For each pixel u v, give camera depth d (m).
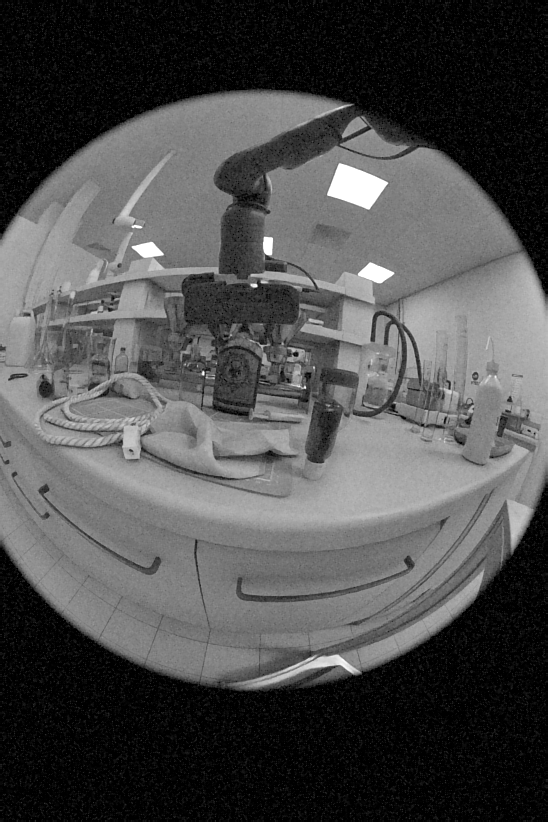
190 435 0.213
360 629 0.211
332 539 0.109
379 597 0.189
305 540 0.109
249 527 0.108
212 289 0.269
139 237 2.276
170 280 0.701
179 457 0.145
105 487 0.109
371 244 2.004
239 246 0.214
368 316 0.650
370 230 1.697
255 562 0.157
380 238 1.775
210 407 0.386
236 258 0.225
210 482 0.143
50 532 0.211
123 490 0.109
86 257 1.337
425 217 0.913
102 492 0.110
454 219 0.594
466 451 0.197
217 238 2.631
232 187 0.148
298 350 4.323
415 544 0.157
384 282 2.984
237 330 0.341
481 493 0.109
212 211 1.867
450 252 1.169
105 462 0.123
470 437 0.194
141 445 0.165
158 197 1.359
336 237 2.151
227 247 0.218
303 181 1.161
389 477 0.170
